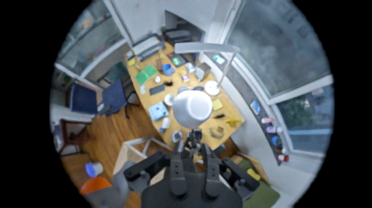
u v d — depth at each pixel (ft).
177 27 1.639
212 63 2.360
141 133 4.279
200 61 2.822
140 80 2.384
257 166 2.747
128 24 1.902
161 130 1.939
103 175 3.081
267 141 1.765
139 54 2.251
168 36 2.261
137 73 2.478
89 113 1.998
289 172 1.213
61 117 1.587
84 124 3.240
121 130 4.165
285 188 1.413
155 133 4.363
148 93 2.347
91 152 3.357
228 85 2.353
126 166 1.467
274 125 1.785
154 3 1.730
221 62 2.060
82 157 2.555
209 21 1.376
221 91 2.535
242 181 0.180
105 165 3.352
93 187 0.436
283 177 1.485
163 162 0.298
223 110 2.399
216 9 1.053
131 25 2.017
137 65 2.554
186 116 1.126
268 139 1.726
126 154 1.768
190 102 1.125
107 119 4.190
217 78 2.620
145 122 4.451
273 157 1.808
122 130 4.174
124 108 4.139
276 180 1.904
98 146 3.612
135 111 4.537
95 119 4.039
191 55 1.977
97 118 4.084
